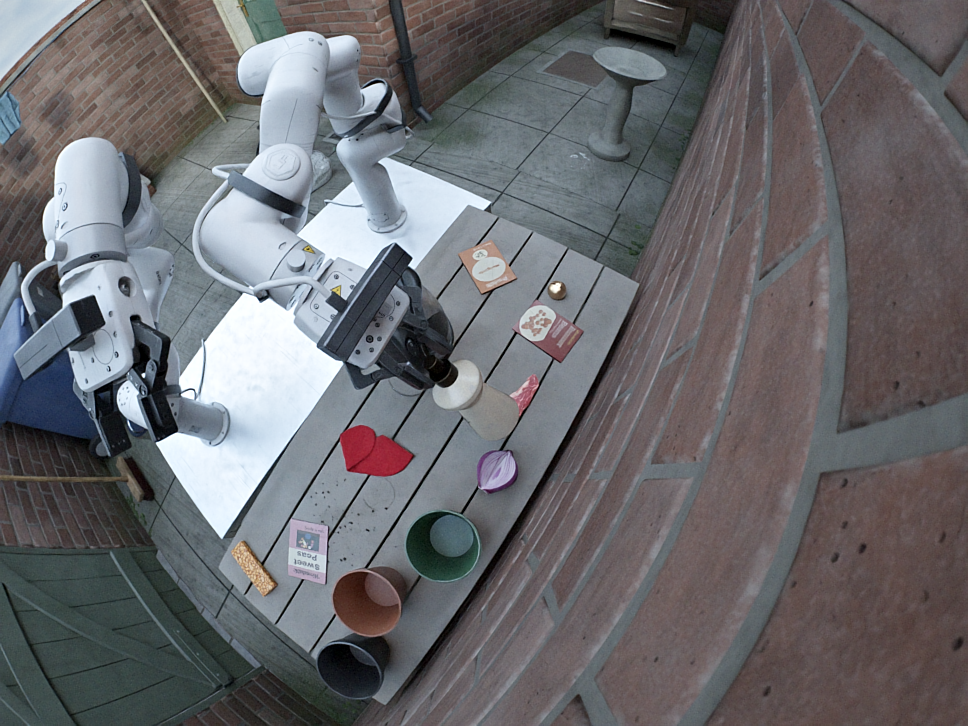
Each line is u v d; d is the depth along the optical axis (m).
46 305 1.065
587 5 2.966
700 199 0.503
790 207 0.154
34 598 0.354
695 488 0.140
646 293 0.687
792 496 0.077
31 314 0.137
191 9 1.445
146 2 1.087
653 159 1.914
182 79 1.923
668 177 1.855
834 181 0.111
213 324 1.620
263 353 0.875
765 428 0.107
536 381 0.668
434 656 0.510
